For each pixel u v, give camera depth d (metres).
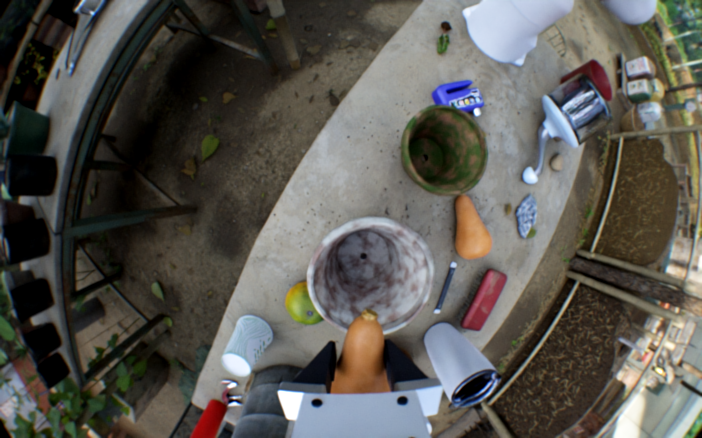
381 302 0.336
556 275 1.235
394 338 0.435
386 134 0.388
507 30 0.300
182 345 1.030
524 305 1.223
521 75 0.400
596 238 1.103
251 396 0.328
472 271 0.436
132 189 0.898
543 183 0.434
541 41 0.394
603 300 0.884
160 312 0.982
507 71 0.395
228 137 0.942
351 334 0.175
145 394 0.696
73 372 0.236
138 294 0.962
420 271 0.303
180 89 0.870
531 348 1.214
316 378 0.134
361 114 0.379
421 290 0.301
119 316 0.954
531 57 0.397
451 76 0.386
